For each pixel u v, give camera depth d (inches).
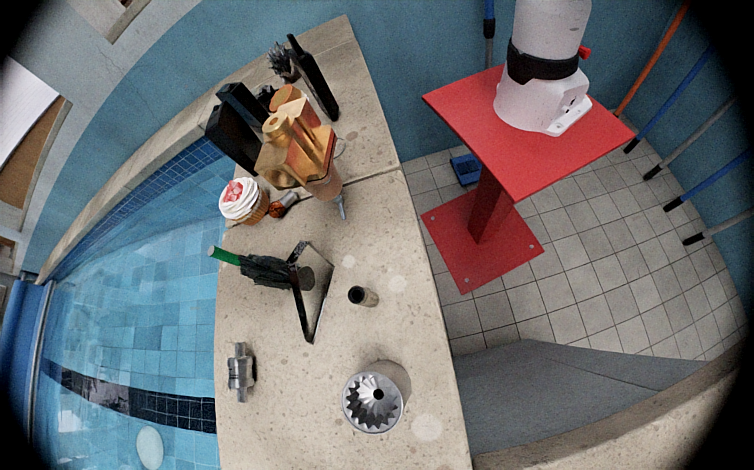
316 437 6.77
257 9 20.29
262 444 7.12
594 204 33.89
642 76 24.42
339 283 8.97
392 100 36.26
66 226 44.61
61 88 17.74
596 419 6.13
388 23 24.58
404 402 5.24
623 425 4.17
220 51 23.60
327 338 8.22
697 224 23.71
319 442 6.66
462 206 42.48
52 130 21.80
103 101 22.77
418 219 44.94
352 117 12.84
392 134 43.48
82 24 13.18
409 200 9.55
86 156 29.37
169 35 19.45
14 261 51.72
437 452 5.53
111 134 28.05
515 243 36.53
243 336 9.39
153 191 31.48
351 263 9.15
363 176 10.92
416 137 44.98
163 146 24.98
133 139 30.69
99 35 15.35
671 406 3.49
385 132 11.49
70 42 13.93
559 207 36.29
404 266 8.41
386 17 23.83
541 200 38.01
